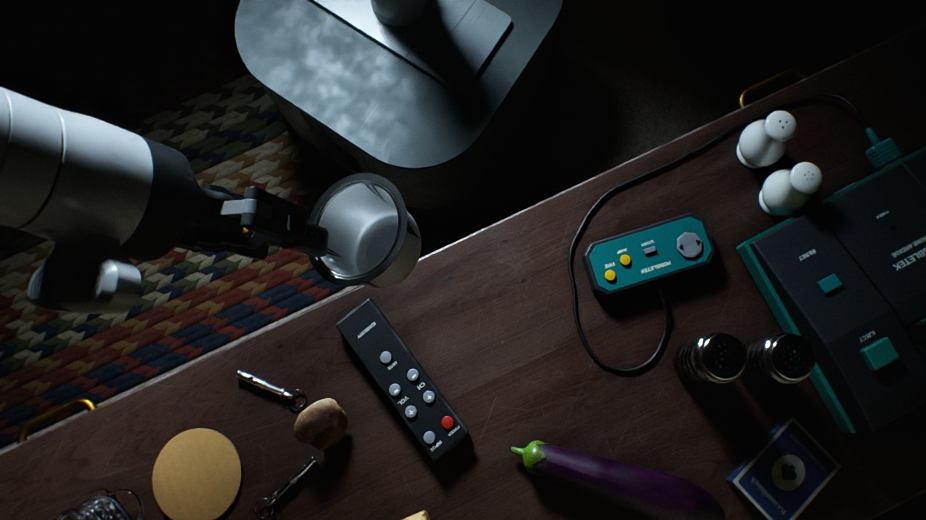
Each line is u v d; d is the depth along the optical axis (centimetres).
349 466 70.9
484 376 72.4
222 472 70.8
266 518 70.1
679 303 73.4
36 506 71.0
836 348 64.9
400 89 106.8
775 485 67.5
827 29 139.7
